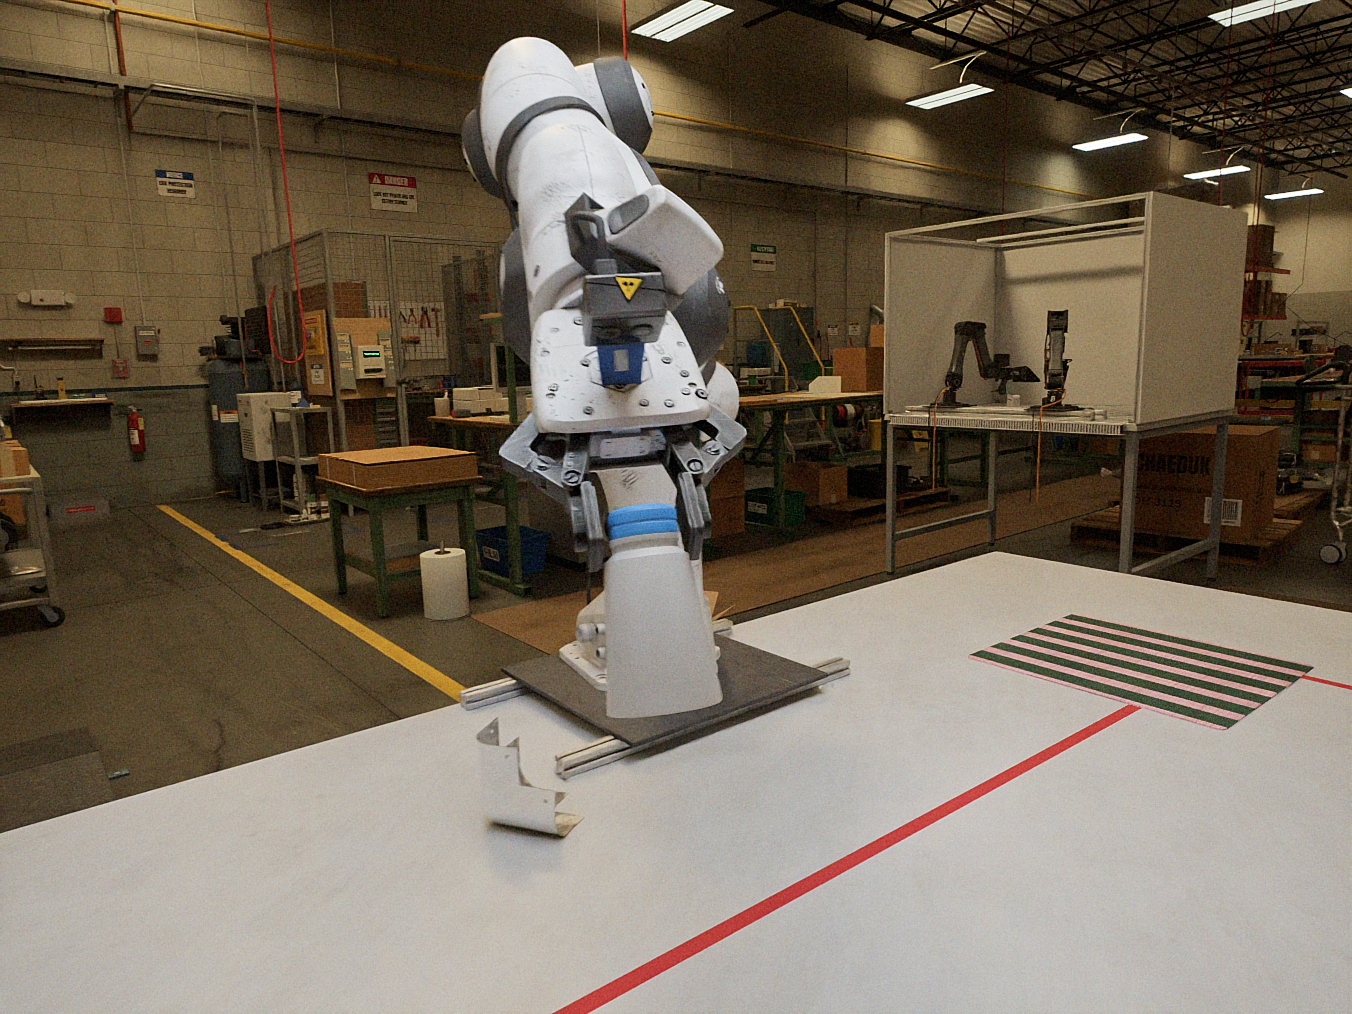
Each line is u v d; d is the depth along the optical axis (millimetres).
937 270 4617
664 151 10947
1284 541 4763
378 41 8602
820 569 4730
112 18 7230
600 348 485
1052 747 905
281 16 8030
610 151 621
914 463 9033
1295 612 1327
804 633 1297
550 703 1062
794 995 567
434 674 3321
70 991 591
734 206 11785
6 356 7031
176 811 828
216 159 7823
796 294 12730
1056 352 3854
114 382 7516
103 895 698
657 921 646
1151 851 716
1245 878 676
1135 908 644
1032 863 704
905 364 4529
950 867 702
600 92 926
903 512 6285
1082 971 581
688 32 10983
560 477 483
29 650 3760
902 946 611
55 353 7232
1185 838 733
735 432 517
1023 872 692
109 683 3331
